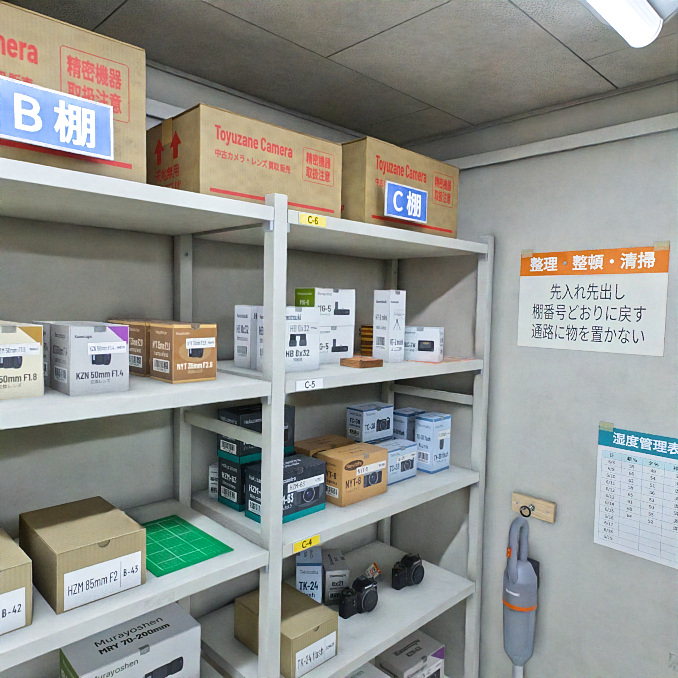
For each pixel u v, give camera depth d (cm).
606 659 161.6
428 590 180.2
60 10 118.8
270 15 118.2
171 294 150.4
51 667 134.6
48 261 128.4
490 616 188.5
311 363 142.7
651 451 151.1
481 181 186.1
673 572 148.4
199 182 113.3
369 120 183.1
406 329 172.3
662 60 136.2
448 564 200.2
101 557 101.0
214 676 137.2
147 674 126.3
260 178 123.1
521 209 176.1
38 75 89.4
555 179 168.0
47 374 107.1
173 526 133.8
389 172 151.8
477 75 146.2
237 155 118.8
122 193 94.6
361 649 148.9
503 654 185.5
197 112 113.0
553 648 172.9
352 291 165.2
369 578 172.5
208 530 132.5
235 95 160.4
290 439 155.3
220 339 162.2
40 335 96.0
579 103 161.5
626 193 153.9
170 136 122.0
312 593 159.3
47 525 107.3
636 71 142.6
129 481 145.3
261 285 171.4
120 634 130.5
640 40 109.5
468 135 189.3
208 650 149.4
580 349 163.9
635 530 154.6
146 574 110.8
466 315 191.7
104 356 100.8
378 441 180.3
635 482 154.2
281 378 121.7
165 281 148.9
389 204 144.2
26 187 88.6
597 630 163.1
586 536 164.5
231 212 110.1
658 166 148.1
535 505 173.7
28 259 125.5
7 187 89.1
